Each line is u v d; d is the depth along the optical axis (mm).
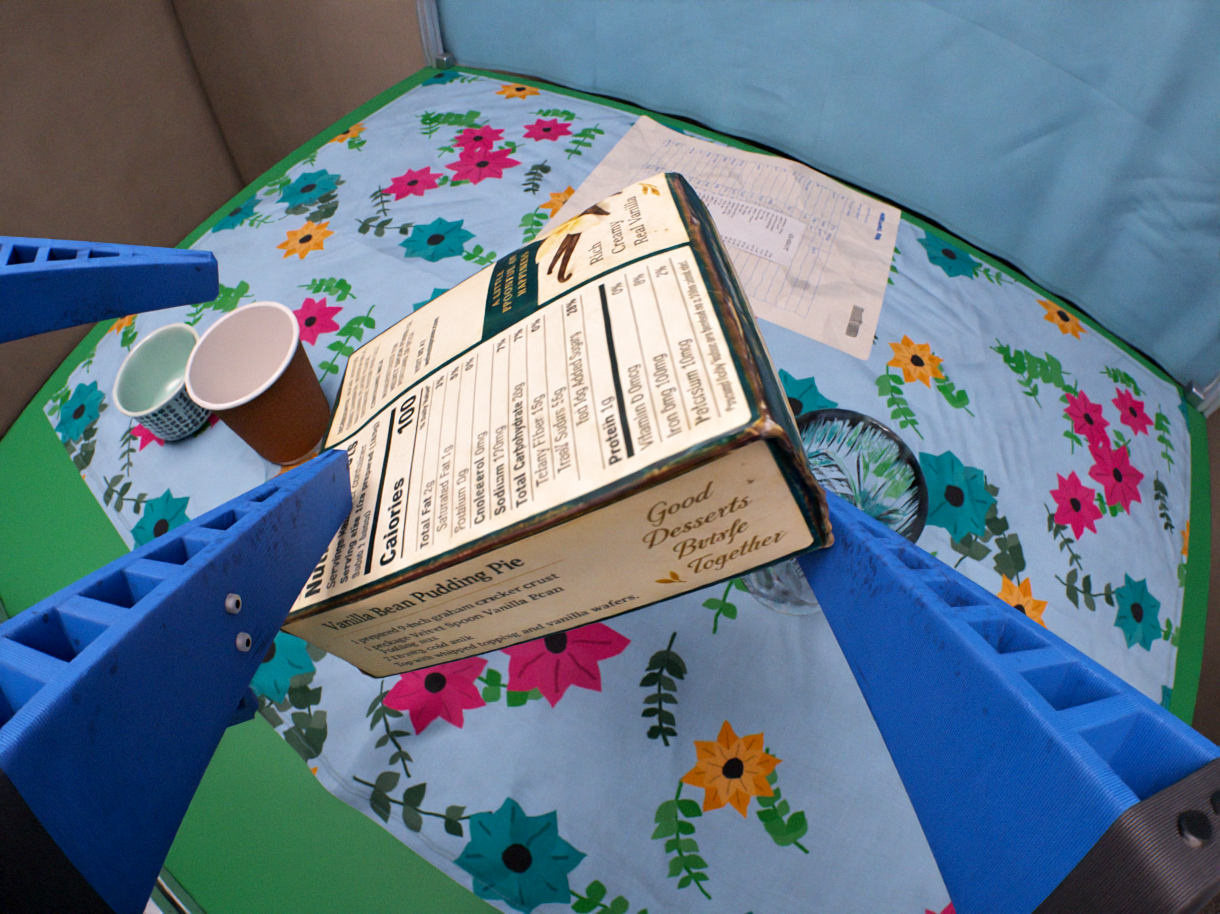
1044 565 337
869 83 441
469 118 588
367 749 275
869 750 287
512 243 477
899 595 76
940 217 506
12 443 384
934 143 451
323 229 495
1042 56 319
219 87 1443
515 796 278
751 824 270
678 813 274
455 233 486
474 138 565
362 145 570
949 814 55
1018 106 368
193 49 1343
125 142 1366
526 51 615
